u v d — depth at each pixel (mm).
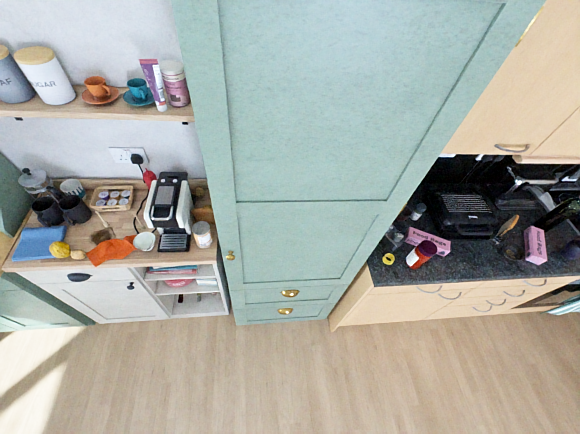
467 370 1904
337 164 738
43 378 1640
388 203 890
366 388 1778
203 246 1232
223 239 970
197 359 1779
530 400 1833
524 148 1016
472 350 1986
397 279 1238
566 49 729
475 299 1629
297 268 1239
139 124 1143
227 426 1595
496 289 1508
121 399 1619
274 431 1603
